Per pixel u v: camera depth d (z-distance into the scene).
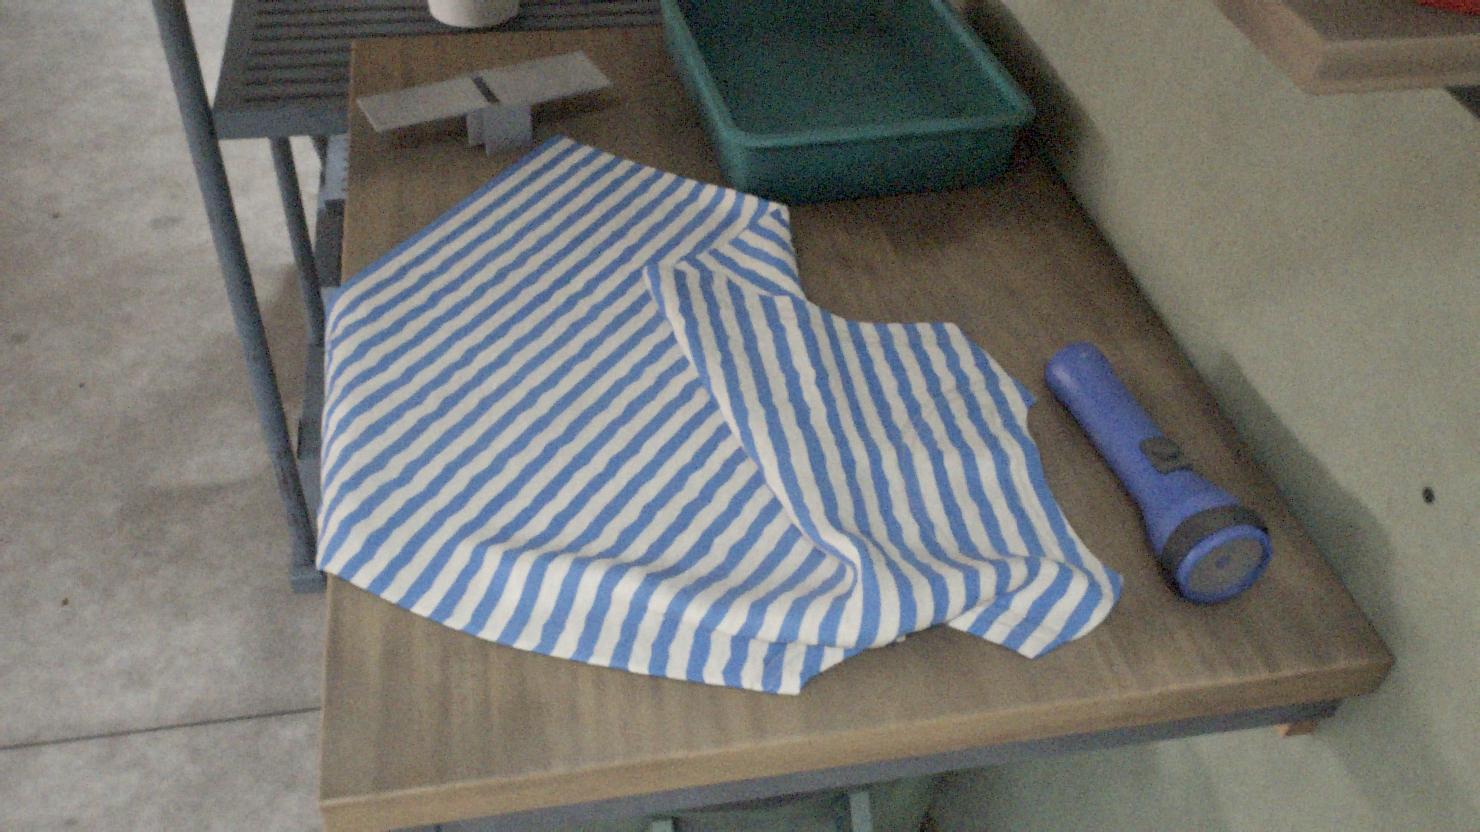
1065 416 0.759
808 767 0.605
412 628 0.624
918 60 1.066
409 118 0.902
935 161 0.907
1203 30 0.756
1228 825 0.809
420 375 0.756
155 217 2.430
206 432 2.016
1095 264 0.874
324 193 2.032
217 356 2.149
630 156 0.948
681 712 0.596
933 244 0.883
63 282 2.274
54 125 2.649
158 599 1.773
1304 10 0.413
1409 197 0.601
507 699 0.597
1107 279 0.862
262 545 1.852
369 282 0.818
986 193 0.933
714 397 0.742
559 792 0.580
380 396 0.738
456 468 0.701
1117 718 0.627
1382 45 0.401
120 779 1.571
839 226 0.894
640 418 0.737
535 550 0.650
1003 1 1.032
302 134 1.248
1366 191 0.630
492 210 0.884
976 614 0.642
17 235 2.368
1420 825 0.634
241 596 1.783
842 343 0.790
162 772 1.580
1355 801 0.682
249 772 1.585
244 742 1.616
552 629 0.624
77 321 2.198
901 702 0.606
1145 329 0.824
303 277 1.851
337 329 0.786
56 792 1.555
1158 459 0.676
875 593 0.609
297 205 1.776
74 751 1.596
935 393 0.765
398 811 0.567
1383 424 0.633
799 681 0.605
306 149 2.629
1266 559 0.645
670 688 0.605
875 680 0.614
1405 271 0.608
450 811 0.574
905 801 0.941
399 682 0.601
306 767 1.594
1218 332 0.769
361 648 0.614
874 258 0.868
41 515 1.875
